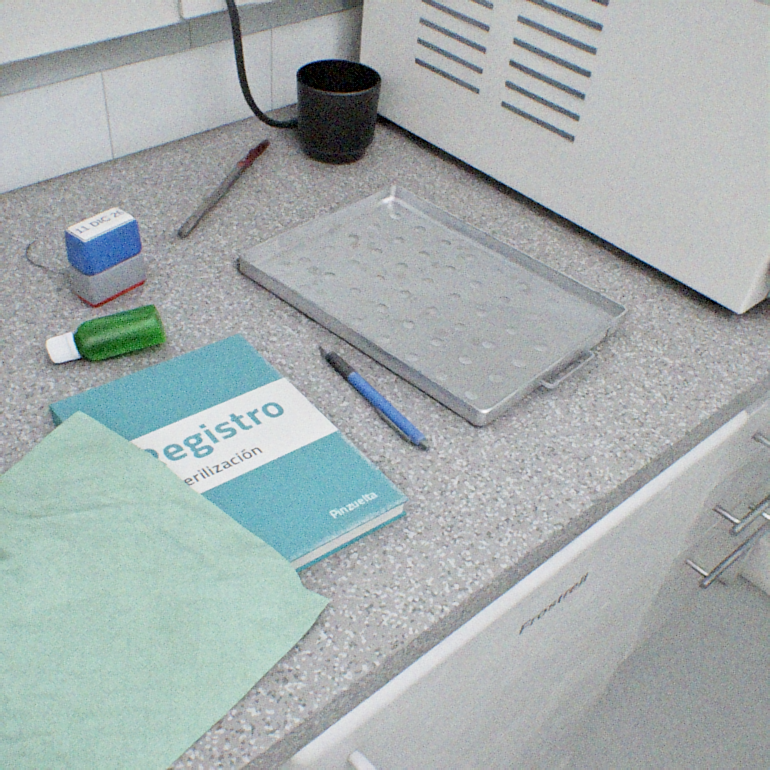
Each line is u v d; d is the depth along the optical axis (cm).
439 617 59.7
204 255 86.4
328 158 99.5
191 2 86.5
